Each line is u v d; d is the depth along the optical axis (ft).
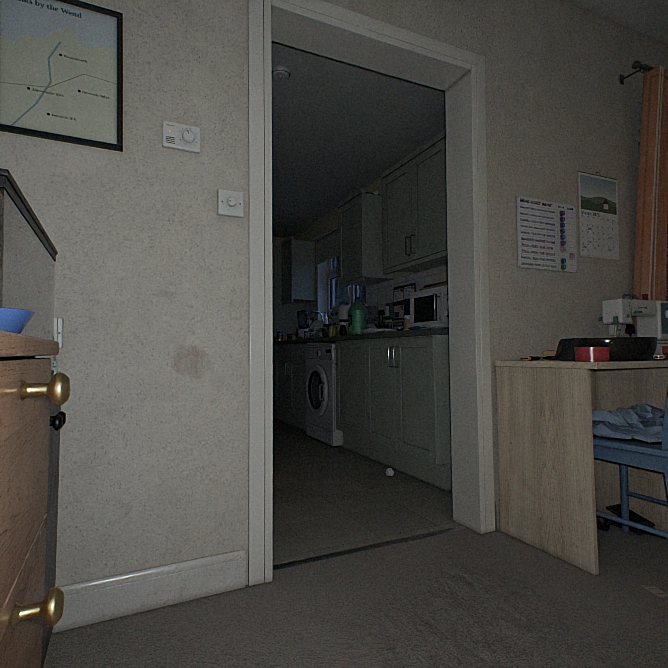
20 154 4.401
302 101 9.779
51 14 4.542
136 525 4.677
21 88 4.410
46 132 4.459
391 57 6.464
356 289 16.535
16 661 1.519
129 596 4.583
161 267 4.881
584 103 7.868
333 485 8.847
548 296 7.320
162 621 4.457
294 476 9.508
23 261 2.728
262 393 5.232
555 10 7.649
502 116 7.062
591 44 7.999
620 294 8.063
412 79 6.983
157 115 4.935
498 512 6.628
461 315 6.878
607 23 8.199
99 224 4.652
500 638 4.158
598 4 7.870
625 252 8.168
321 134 11.248
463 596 4.852
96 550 4.521
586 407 5.410
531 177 7.271
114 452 4.620
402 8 6.352
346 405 11.753
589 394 5.408
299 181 14.306
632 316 7.445
